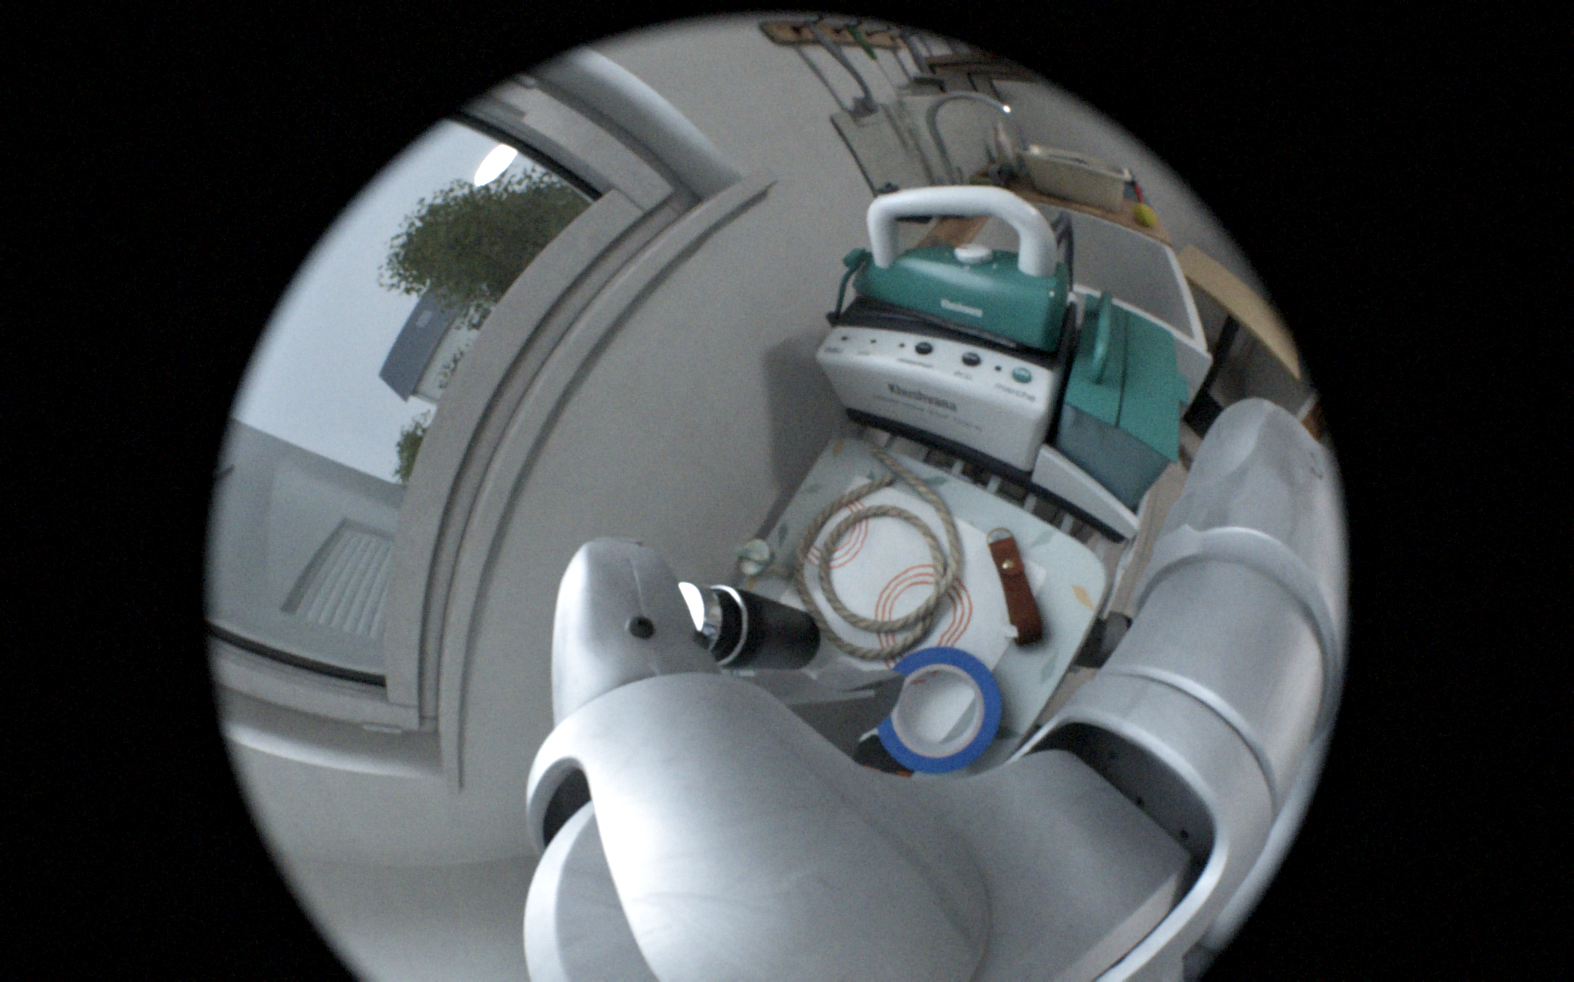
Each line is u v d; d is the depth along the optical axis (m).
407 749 0.266
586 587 0.068
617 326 0.245
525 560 0.310
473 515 0.249
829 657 0.360
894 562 0.344
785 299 0.348
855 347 0.286
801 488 0.429
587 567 0.075
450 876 0.292
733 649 0.259
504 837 0.443
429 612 0.289
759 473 0.510
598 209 0.164
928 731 0.287
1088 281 0.352
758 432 0.462
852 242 0.334
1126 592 0.713
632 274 0.201
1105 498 0.194
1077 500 0.230
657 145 0.123
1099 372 0.133
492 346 0.200
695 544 0.495
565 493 0.312
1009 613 0.266
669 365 0.313
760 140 0.140
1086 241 0.236
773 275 0.312
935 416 0.292
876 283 0.245
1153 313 0.235
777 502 0.577
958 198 0.099
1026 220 0.082
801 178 0.211
